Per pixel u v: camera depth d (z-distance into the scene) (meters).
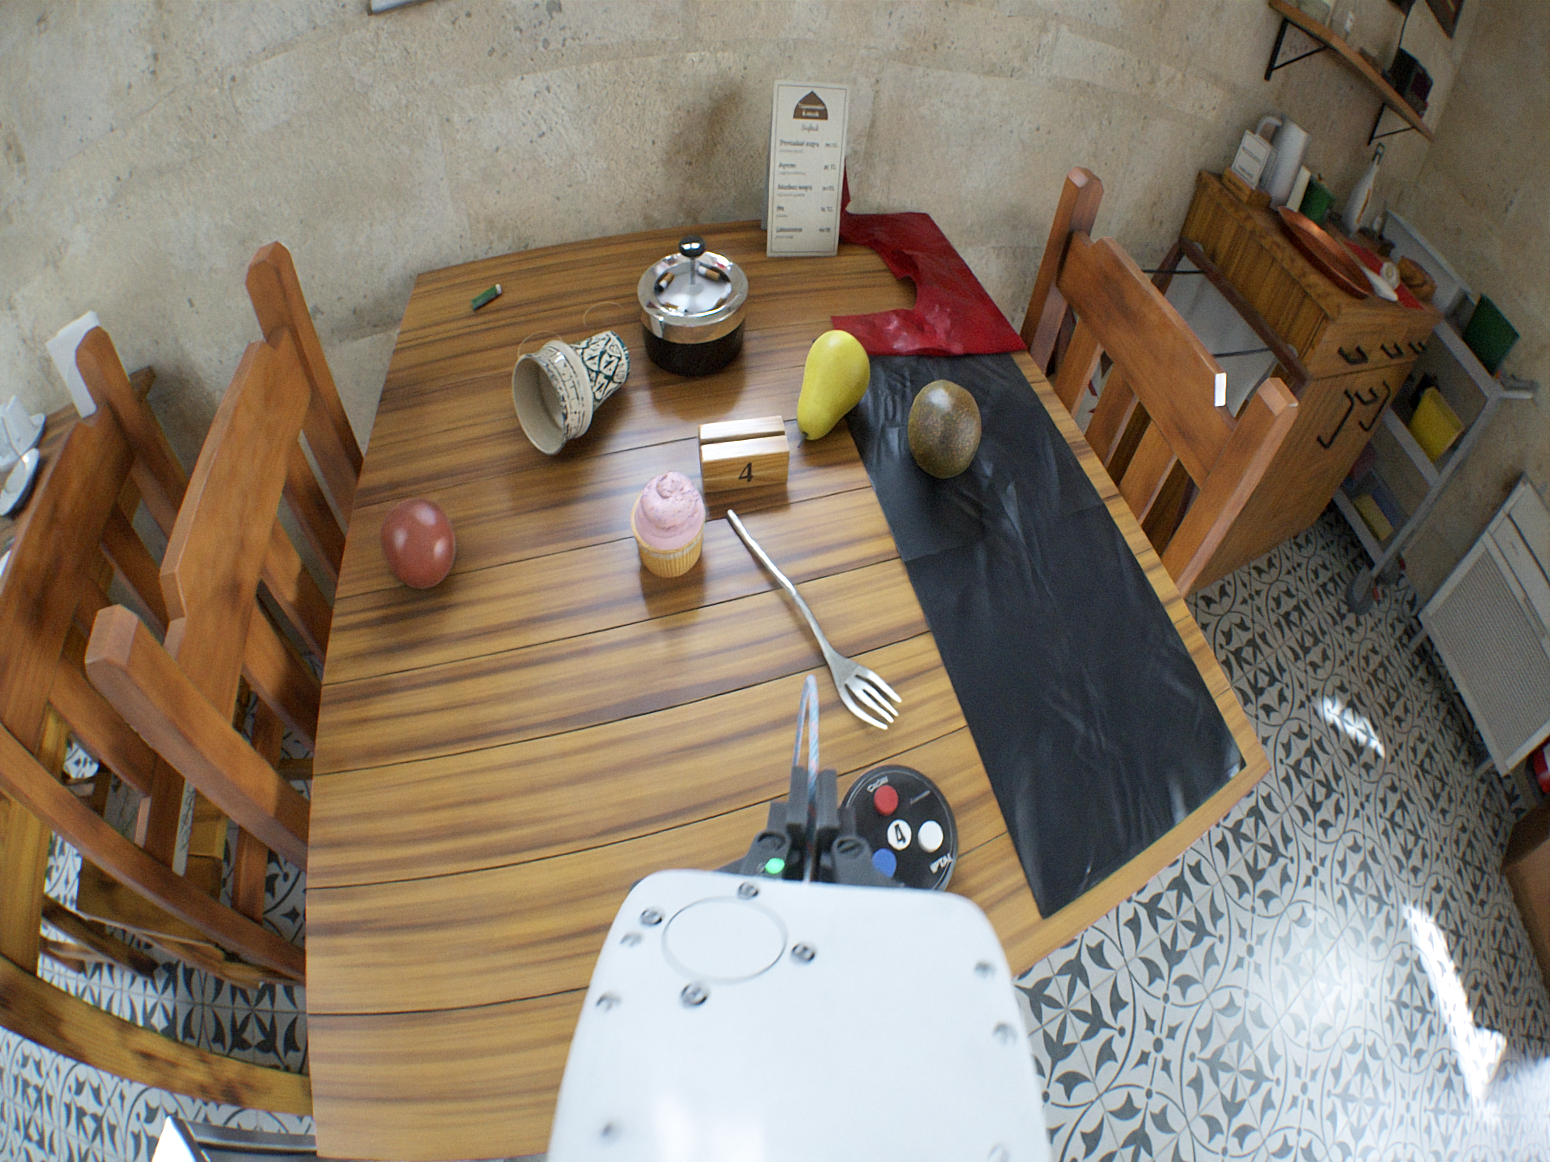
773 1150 0.069
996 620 0.487
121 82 0.294
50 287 0.322
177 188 0.419
